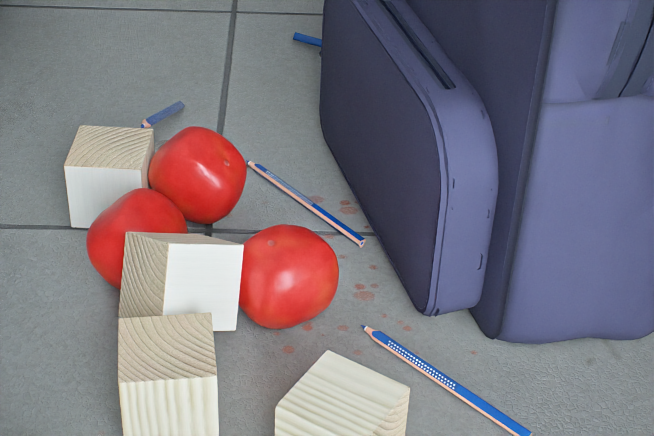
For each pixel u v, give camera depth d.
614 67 0.553
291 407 0.560
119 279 0.678
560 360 0.669
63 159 0.822
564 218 0.611
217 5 1.035
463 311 0.702
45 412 0.620
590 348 0.679
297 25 1.008
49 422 0.614
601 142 0.589
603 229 0.623
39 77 0.916
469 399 0.632
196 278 0.631
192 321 0.610
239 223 0.767
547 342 0.664
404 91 0.650
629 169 0.602
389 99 0.671
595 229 0.621
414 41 0.677
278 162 0.829
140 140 0.754
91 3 1.029
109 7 1.023
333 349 0.669
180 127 0.863
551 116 0.573
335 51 0.763
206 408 0.590
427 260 0.653
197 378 0.576
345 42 0.740
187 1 1.039
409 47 0.673
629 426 0.628
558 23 0.543
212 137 0.741
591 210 0.612
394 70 0.664
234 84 0.919
